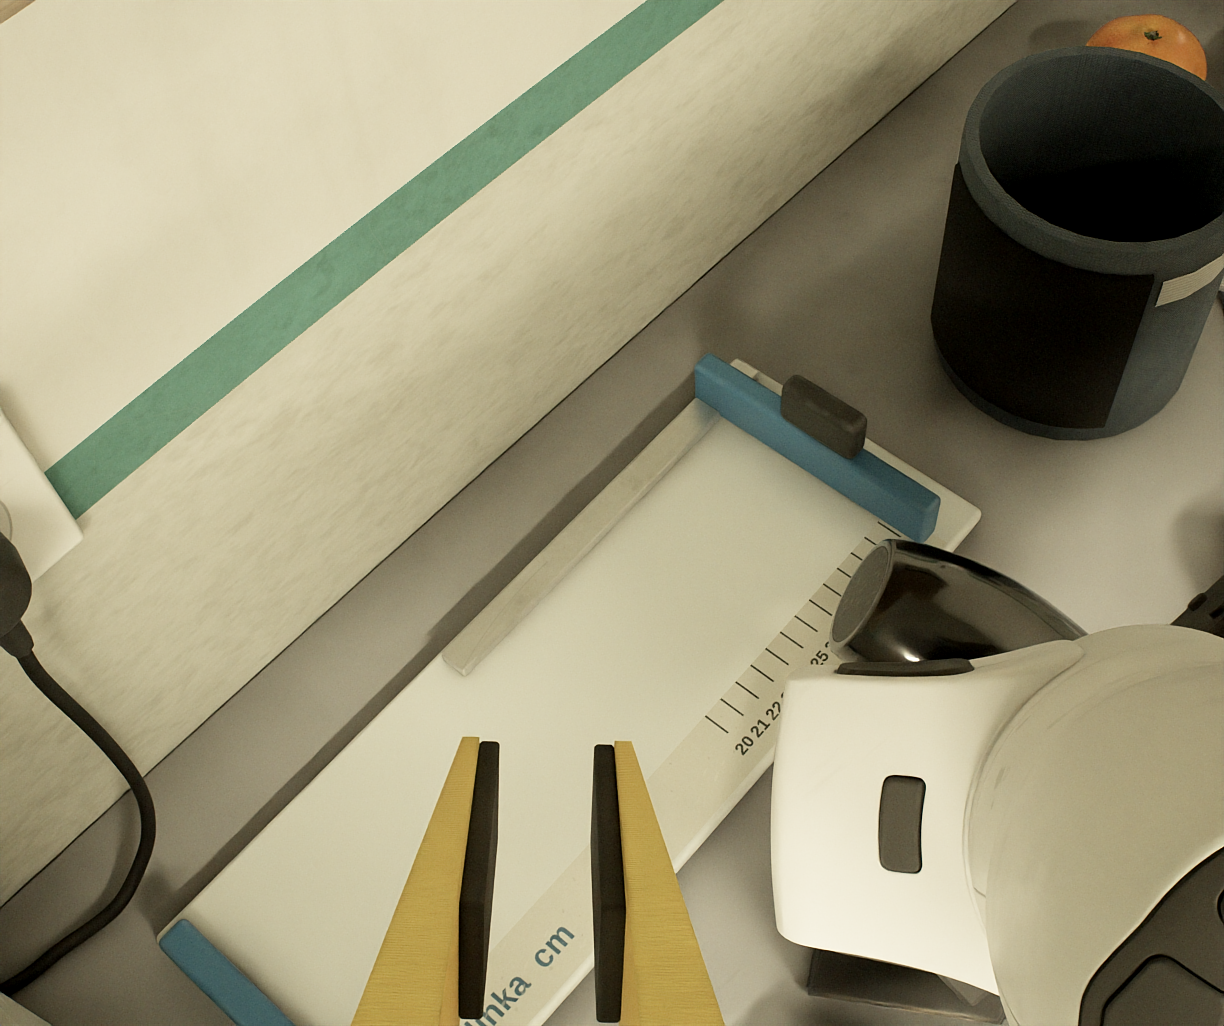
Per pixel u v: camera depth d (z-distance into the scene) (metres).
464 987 0.122
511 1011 0.569
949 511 0.670
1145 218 0.712
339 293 0.562
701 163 0.704
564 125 0.606
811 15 0.700
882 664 0.355
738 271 0.767
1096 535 0.672
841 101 0.773
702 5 0.628
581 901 0.590
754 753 0.617
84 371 0.485
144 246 0.474
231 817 0.633
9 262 0.436
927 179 0.791
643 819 0.132
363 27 0.490
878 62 0.779
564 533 0.672
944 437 0.705
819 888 0.341
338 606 0.683
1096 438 0.698
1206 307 0.645
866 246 0.770
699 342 0.745
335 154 0.516
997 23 0.851
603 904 0.121
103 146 0.438
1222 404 0.704
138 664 0.600
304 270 0.539
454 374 0.652
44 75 0.407
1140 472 0.687
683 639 0.647
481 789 0.140
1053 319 0.629
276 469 0.595
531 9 0.548
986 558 0.670
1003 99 0.654
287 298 0.541
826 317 0.747
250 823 0.631
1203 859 0.190
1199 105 0.640
